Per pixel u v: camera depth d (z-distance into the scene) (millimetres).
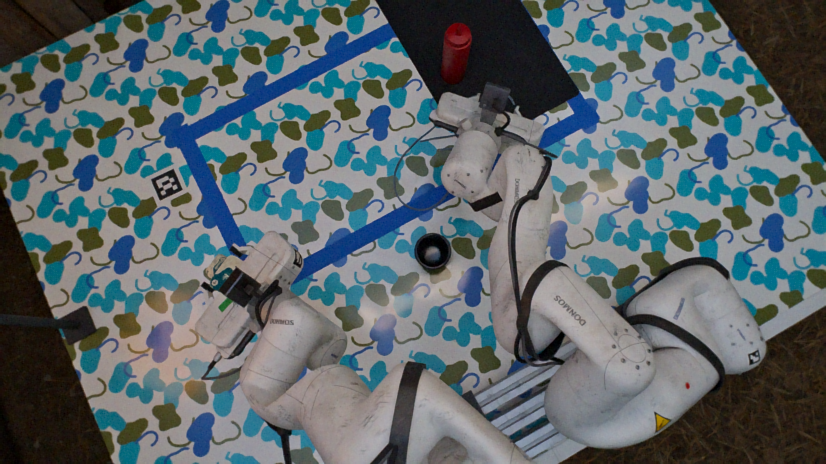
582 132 1319
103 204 1296
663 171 1299
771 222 1272
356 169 1307
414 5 1387
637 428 756
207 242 1276
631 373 678
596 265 1257
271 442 1188
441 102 1095
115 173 1310
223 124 1332
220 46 1372
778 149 1307
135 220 1287
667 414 756
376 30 1377
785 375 1978
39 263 1270
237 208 1291
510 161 912
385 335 1231
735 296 891
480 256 1263
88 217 1290
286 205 1291
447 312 1239
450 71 1282
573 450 1182
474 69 1351
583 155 1308
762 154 1305
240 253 1000
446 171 965
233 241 1275
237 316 928
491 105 1015
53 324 1139
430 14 1381
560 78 1344
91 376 1219
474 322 1234
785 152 1305
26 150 1324
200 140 1324
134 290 1255
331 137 1323
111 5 1680
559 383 756
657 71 1348
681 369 786
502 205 965
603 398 705
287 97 1344
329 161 1311
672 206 1282
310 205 1291
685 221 1275
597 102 1334
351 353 1224
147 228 1283
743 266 1253
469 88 1341
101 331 1238
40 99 1349
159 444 1190
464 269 1258
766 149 1307
